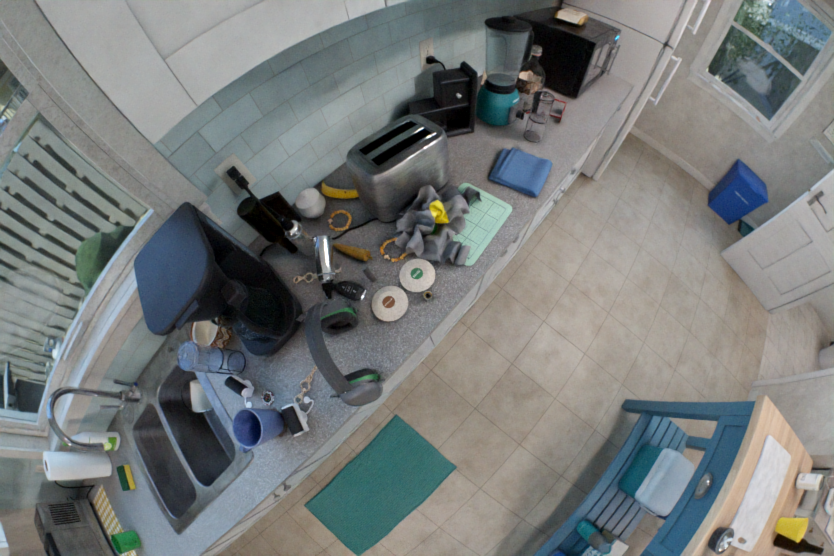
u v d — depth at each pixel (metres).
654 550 0.381
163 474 0.479
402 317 0.616
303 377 0.569
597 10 0.886
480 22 0.796
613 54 0.897
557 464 1.134
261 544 0.957
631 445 0.953
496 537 0.988
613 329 1.408
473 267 0.657
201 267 0.329
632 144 2.064
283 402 0.544
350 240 0.713
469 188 0.719
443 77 0.685
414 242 0.614
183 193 0.465
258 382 0.565
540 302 1.518
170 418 0.535
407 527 1.045
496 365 1.391
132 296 0.443
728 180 1.450
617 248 1.625
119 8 0.067
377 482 1.157
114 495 0.362
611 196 1.809
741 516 0.251
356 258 0.689
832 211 0.491
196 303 0.311
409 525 1.050
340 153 0.805
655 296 1.461
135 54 0.113
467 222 0.708
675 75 1.384
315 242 0.629
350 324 0.593
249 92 0.457
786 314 1.210
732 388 1.110
